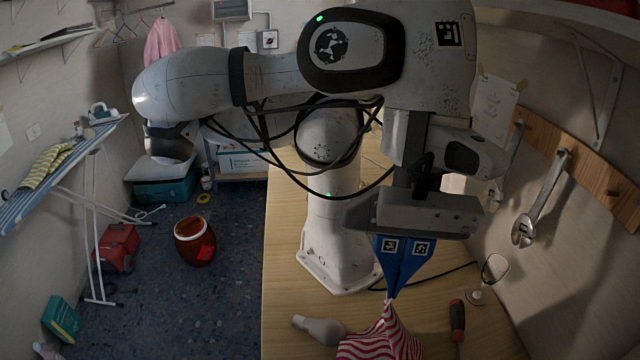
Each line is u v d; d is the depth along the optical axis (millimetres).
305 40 231
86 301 1226
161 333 1179
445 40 190
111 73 1729
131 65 1881
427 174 190
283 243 684
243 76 332
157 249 1694
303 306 531
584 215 310
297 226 740
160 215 2003
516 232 418
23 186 736
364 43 206
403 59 209
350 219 288
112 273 1457
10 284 665
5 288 620
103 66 1600
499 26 462
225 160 2192
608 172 249
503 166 196
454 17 184
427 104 212
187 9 1731
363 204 281
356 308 528
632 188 204
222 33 1897
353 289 559
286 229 728
